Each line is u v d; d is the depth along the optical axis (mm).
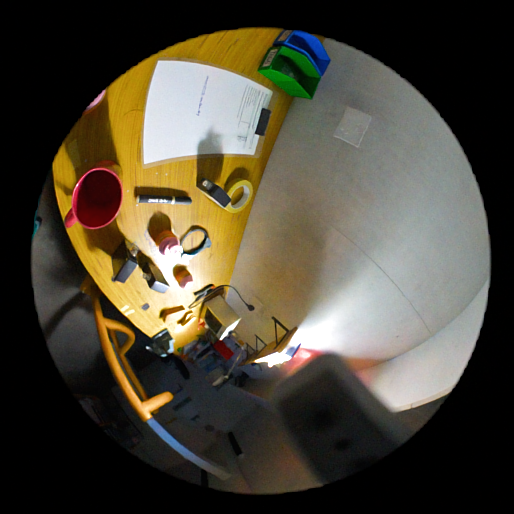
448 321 125
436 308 174
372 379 332
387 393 200
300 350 683
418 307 230
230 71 90
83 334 458
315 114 232
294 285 540
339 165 277
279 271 562
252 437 1094
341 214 334
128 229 203
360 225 310
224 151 263
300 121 269
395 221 237
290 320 635
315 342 584
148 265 286
